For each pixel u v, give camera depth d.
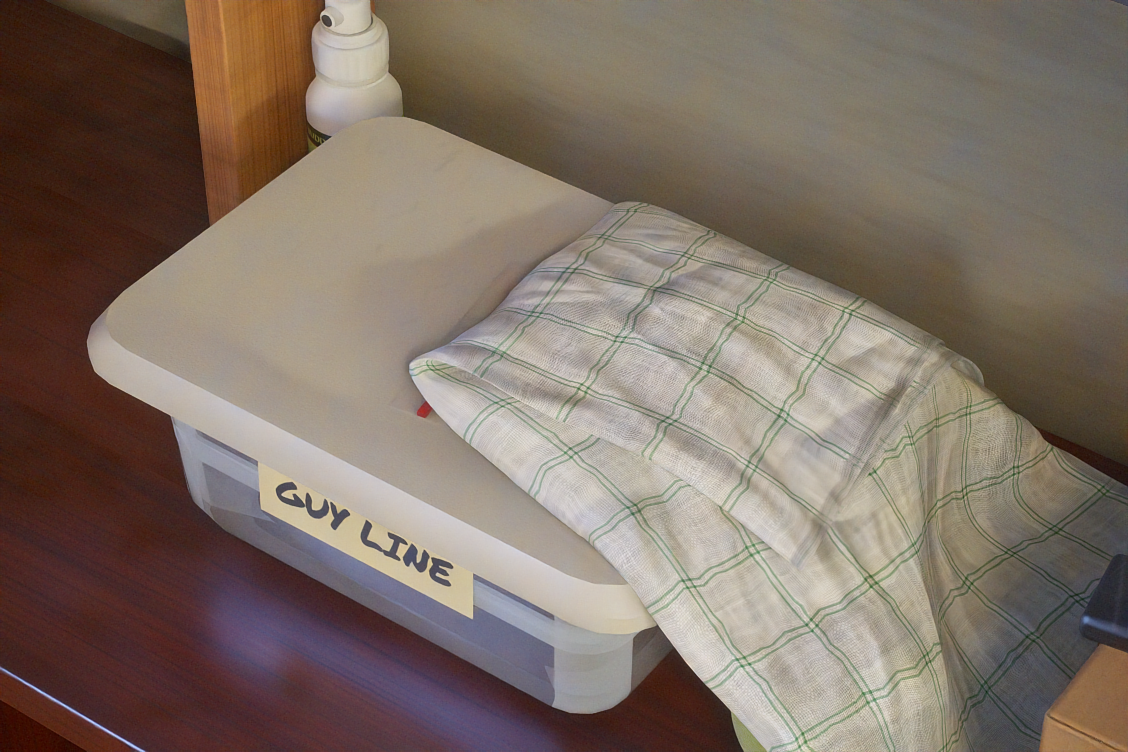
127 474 0.973
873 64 0.965
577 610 0.808
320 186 0.958
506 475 0.845
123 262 1.067
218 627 0.915
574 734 0.878
